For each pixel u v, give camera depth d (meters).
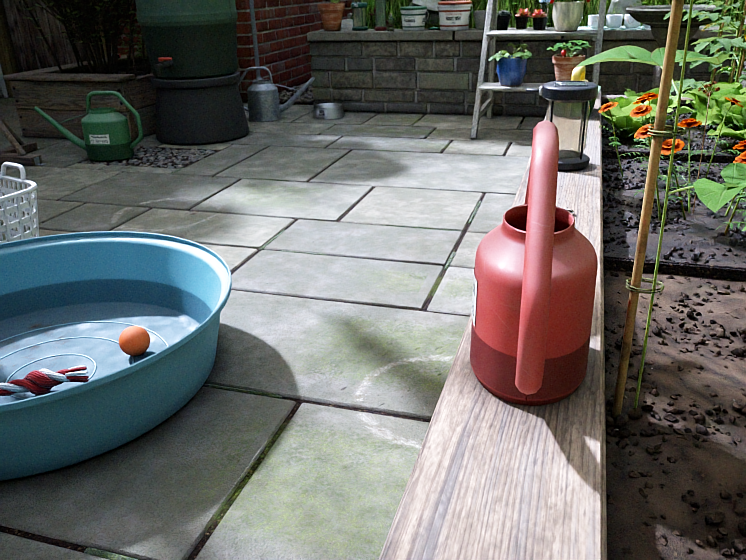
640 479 0.580
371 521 1.043
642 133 1.106
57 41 5.029
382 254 2.050
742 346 0.789
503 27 3.816
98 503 1.096
